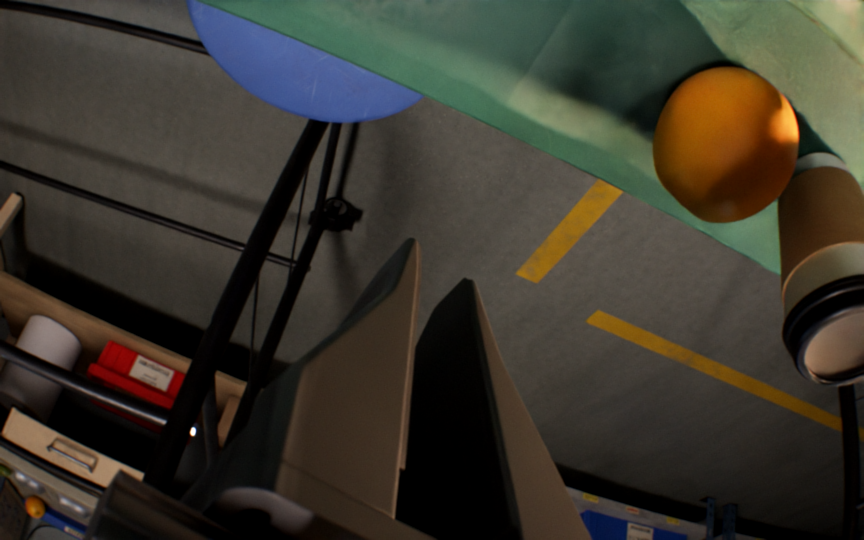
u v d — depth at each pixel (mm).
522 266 1565
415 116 1292
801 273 257
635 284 1534
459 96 323
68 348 1881
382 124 1323
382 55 313
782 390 1750
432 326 151
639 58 285
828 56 255
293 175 868
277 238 1665
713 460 2138
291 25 308
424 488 117
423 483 118
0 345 623
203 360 682
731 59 273
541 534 95
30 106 1458
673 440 2071
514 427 115
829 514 2424
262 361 1221
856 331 237
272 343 1249
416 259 139
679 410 1922
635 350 1731
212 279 1866
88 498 1365
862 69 252
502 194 1405
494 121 330
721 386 1787
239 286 748
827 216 259
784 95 279
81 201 1714
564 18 279
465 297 146
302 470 74
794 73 268
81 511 1389
